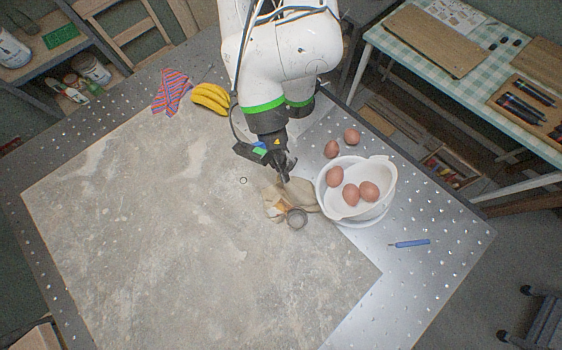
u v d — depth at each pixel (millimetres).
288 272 725
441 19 1278
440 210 788
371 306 685
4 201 850
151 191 839
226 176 848
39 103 1227
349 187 703
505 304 1436
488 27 1244
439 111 1914
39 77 1413
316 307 688
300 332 667
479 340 1377
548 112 1043
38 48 1154
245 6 599
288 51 372
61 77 1489
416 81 1901
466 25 1255
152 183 850
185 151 892
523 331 1384
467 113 1754
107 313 704
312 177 836
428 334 1397
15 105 1428
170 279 731
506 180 1714
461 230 751
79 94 1426
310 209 787
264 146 510
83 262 760
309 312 684
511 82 1108
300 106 846
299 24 359
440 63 1118
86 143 925
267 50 376
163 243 772
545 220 1603
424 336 1394
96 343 677
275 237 764
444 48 1146
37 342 701
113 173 871
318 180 713
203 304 702
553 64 1103
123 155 897
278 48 377
